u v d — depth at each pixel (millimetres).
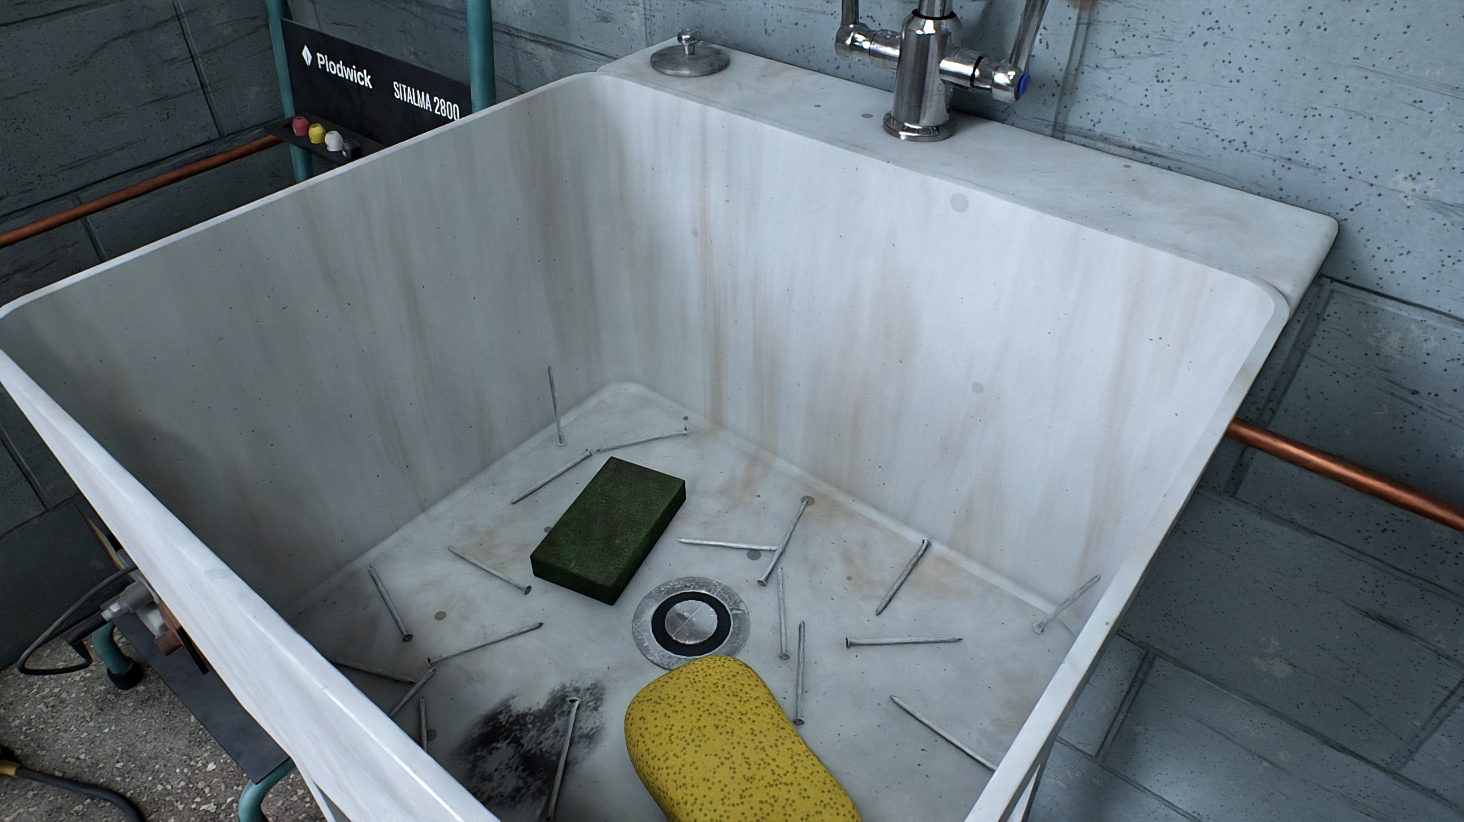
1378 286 594
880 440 767
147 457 595
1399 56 527
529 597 740
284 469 680
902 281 680
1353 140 562
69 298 527
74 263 1185
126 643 1358
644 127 774
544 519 805
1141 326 581
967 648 702
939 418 717
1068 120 670
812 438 817
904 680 681
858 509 813
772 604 734
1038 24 592
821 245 713
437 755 634
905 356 710
